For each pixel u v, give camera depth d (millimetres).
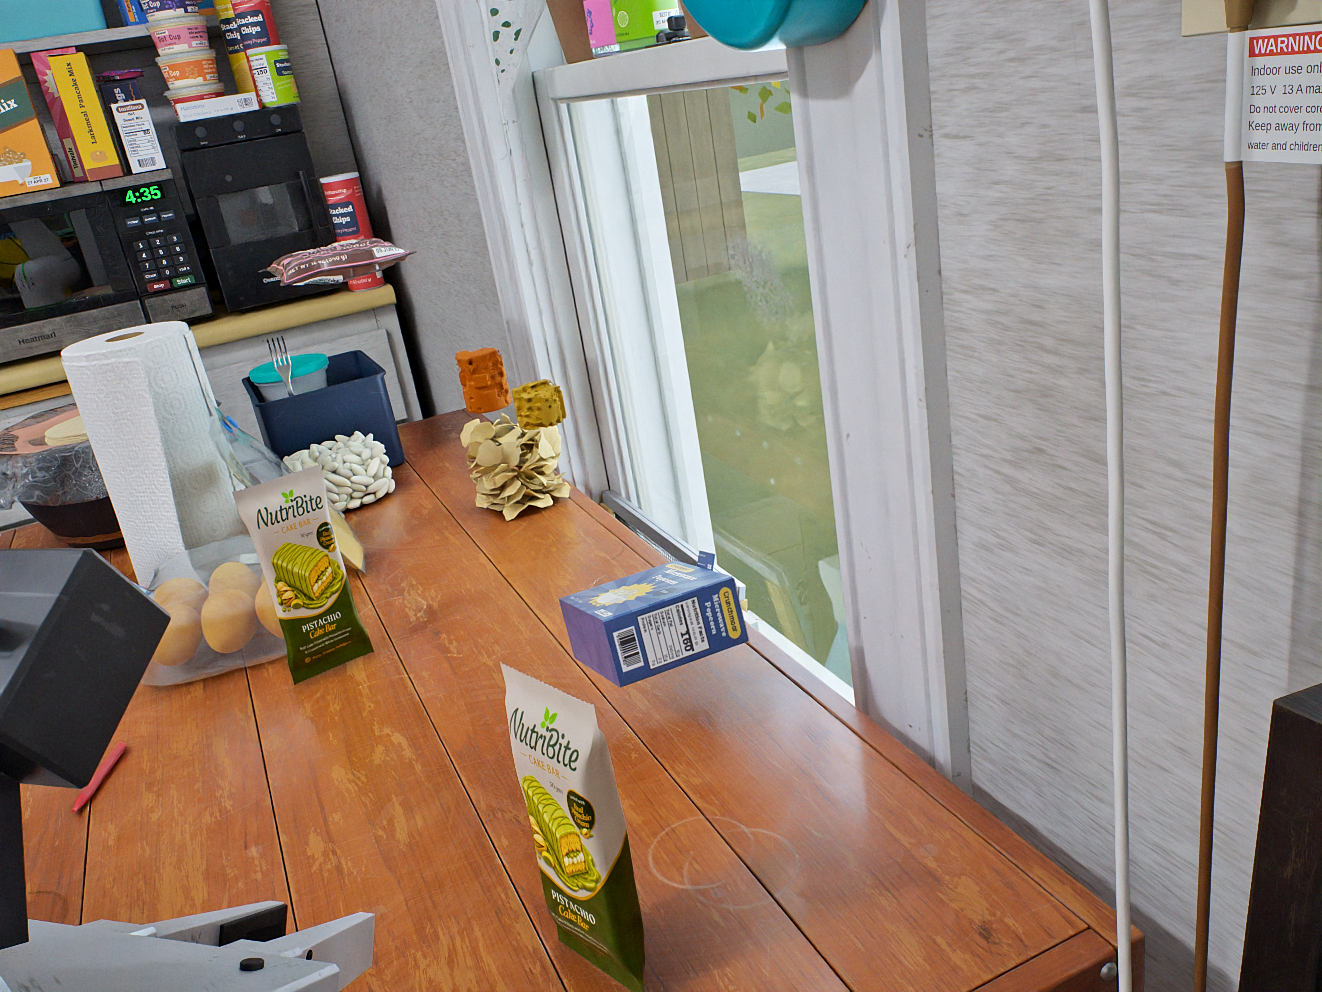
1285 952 455
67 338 2084
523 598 1085
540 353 1506
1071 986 569
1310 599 501
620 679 761
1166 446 553
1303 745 431
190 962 285
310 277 1176
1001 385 656
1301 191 449
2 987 238
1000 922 606
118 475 1196
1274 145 402
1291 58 385
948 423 713
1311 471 482
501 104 1387
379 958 656
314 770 857
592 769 538
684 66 1007
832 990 582
